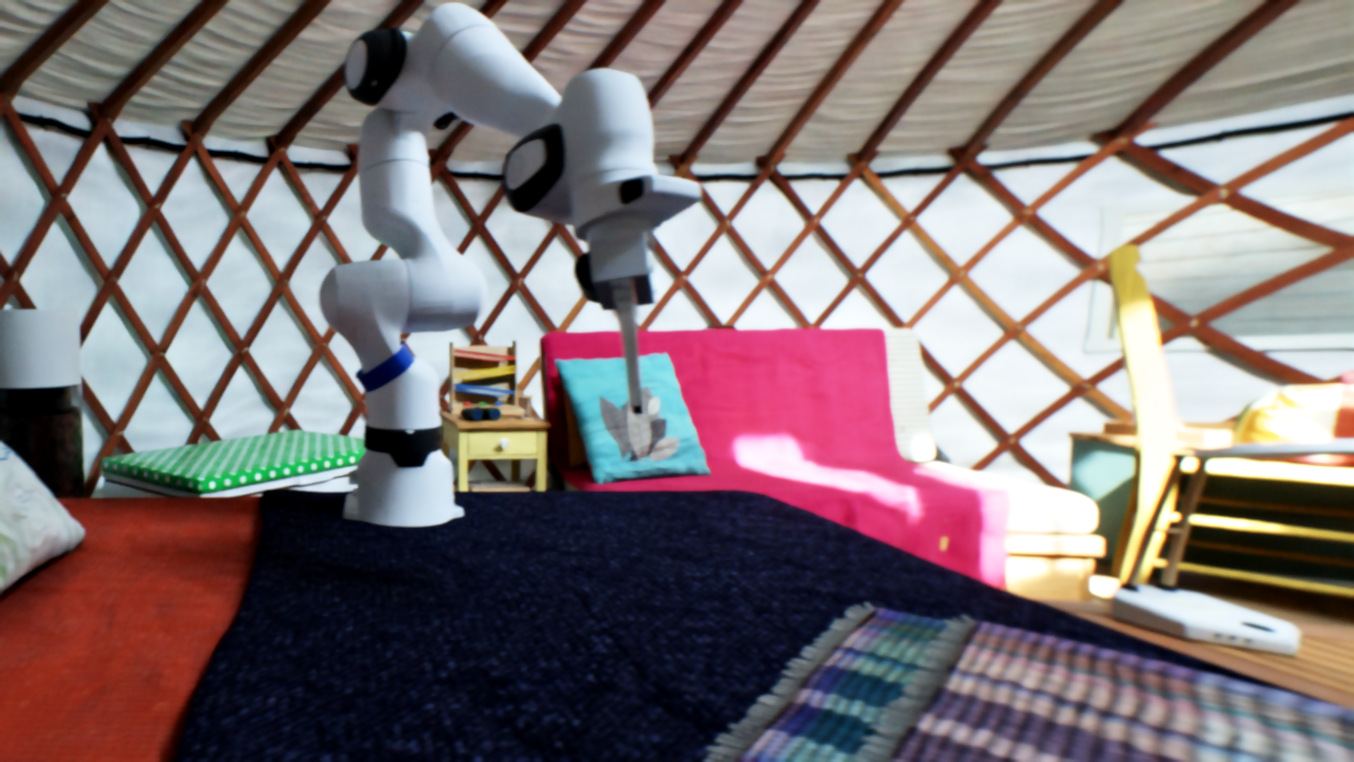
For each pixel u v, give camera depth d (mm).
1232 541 3081
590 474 3051
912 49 3462
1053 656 779
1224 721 708
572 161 962
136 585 1096
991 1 3217
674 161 4156
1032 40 3431
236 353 3379
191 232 3262
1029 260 3977
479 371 3445
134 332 3084
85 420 2932
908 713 680
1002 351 4038
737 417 3264
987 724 658
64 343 2255
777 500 1464
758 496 1487
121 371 3049
